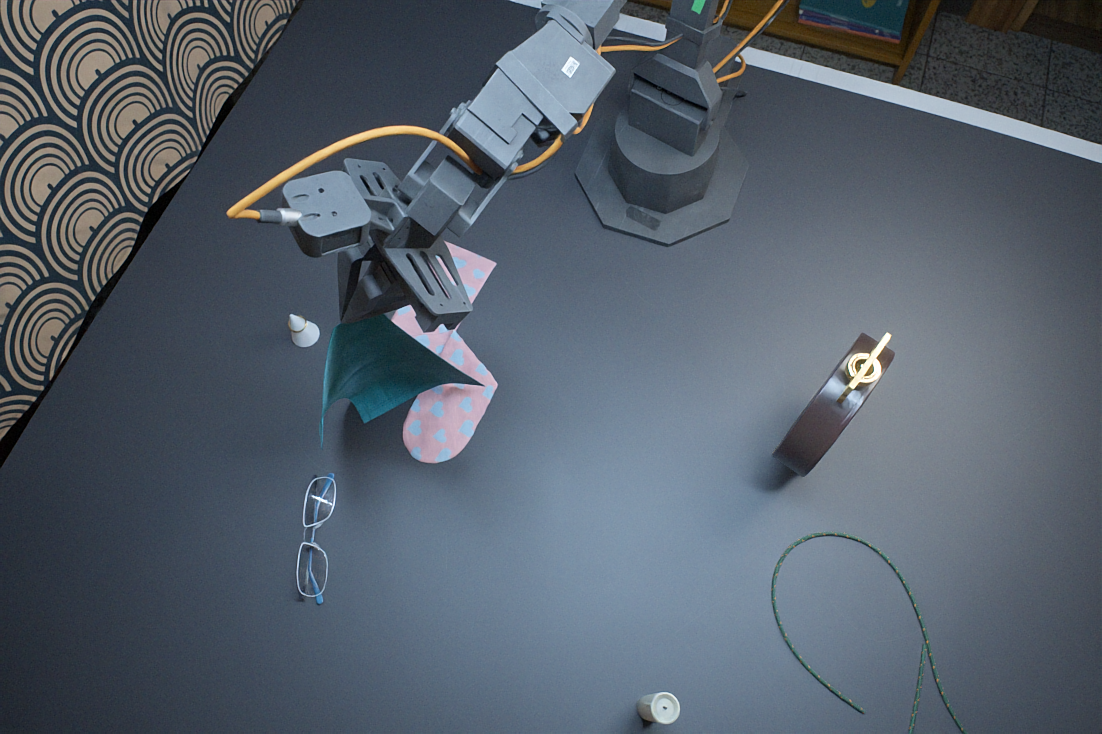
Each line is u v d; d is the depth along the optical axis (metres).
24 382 0.896
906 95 1.076
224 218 1.014
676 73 0.859
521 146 0.555
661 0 2.029
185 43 0.981
